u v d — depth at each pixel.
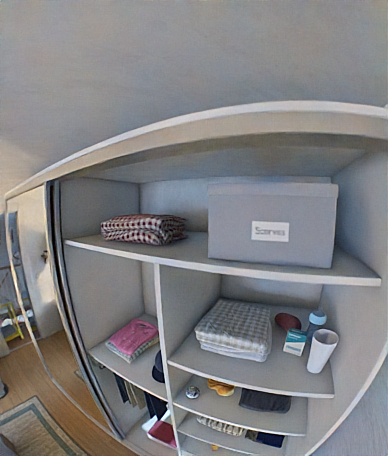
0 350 1.393
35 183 0.691
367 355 0.257
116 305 1.084
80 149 1.193
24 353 1.654
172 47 0.374
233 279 1.027
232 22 0.276
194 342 0.666
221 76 0.519
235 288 1.027
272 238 0.438
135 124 0.907
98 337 0.932
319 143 0.304
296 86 0.514
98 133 0.961
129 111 0.752
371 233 0.358
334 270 0.371
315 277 0.352
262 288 0.962
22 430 0.589
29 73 0.315
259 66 0.443
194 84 0.573
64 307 0.779
